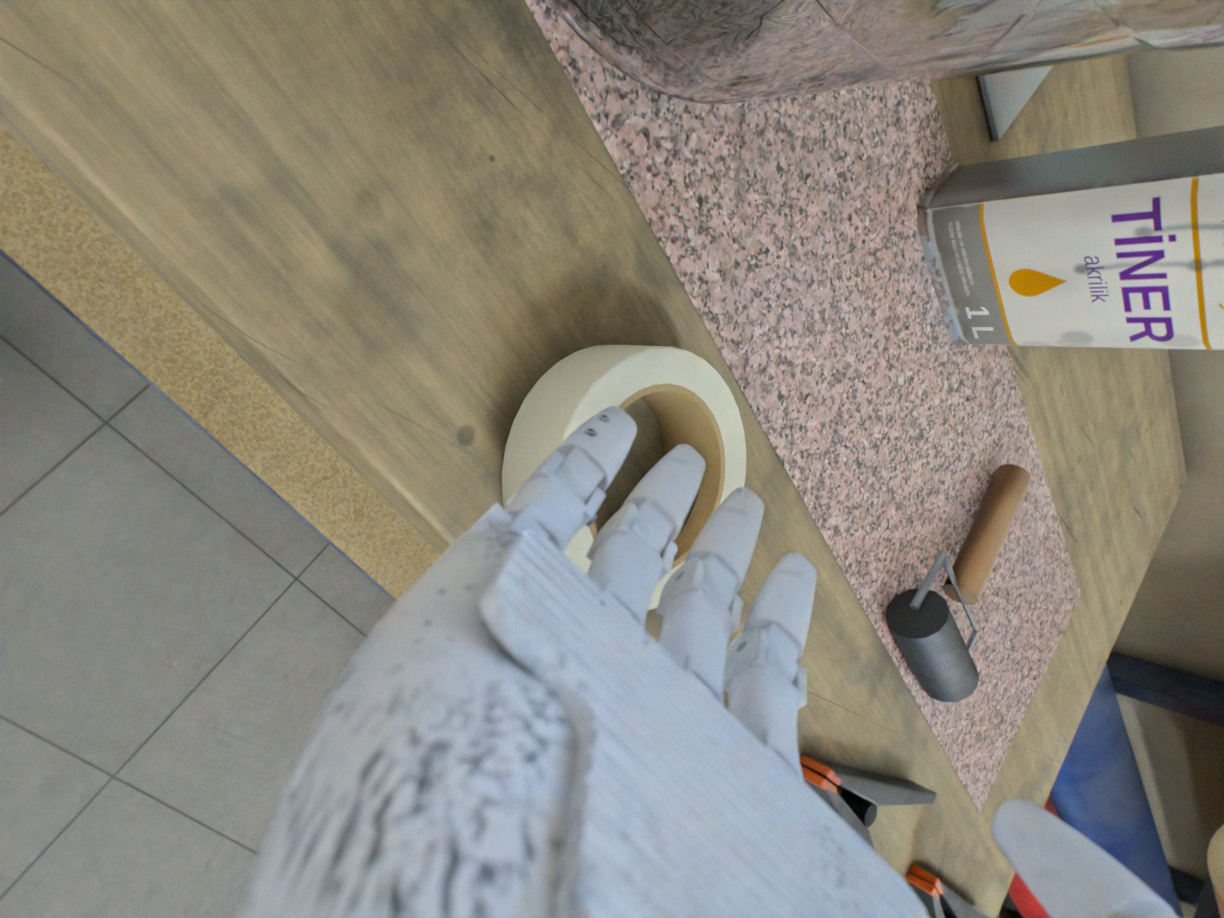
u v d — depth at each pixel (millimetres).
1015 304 485
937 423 541
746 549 186
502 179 301
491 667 70
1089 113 624
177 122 231
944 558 527
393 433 287
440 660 70
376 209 272
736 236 388
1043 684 737
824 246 433
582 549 305
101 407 969
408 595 91
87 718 1008
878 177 456
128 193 226
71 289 785
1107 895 117
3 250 748
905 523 533
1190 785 1485
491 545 101
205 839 1124
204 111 235
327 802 58
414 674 69
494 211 301
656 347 316
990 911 729
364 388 278
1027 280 469
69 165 221
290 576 1146
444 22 278
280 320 257
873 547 511
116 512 995
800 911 70
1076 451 708
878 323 478
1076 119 611
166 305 839
